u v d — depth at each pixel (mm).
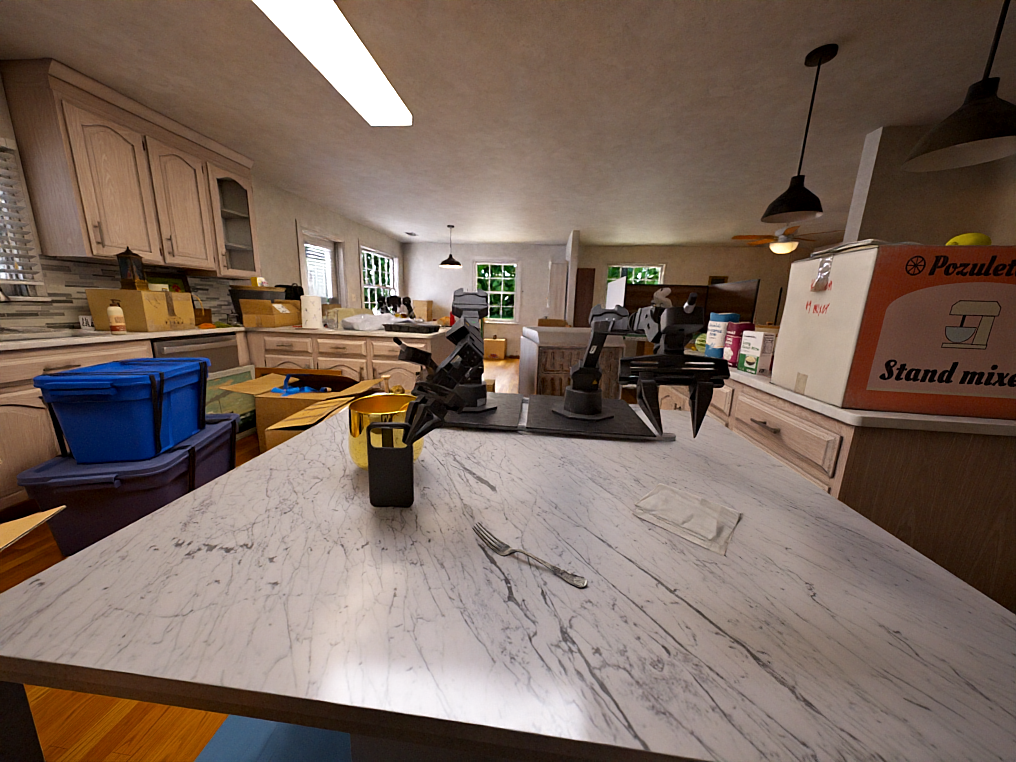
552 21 1538
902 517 966
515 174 3344
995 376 894
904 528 971
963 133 1011
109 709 973
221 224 2947
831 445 989
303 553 520
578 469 815
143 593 444
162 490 1554
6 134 1991
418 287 7629
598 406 1129
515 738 316
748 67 1791
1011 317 866
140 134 2347
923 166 1199
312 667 361
